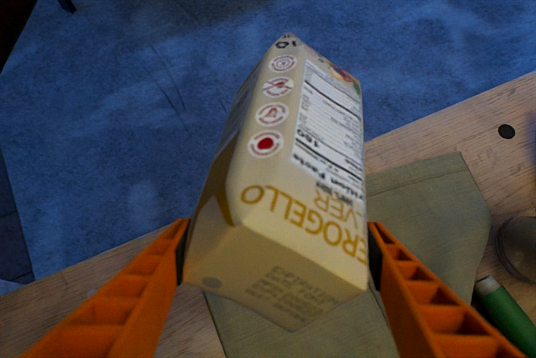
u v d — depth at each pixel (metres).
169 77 1.547
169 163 1.431
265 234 0.102
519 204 0.474
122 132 1.469
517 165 0.490
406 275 0.111
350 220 0.116
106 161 1.431
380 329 0.423
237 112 0.150
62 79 1.537
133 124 1.480
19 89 1.521
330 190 0.119
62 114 1.489
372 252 0.124
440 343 0.082
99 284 0.439
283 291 0.115
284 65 0.152
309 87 0.146
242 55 1.584
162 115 1.494
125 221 1.361
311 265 0.107
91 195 1.389
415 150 0.495
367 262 0.118
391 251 0.120
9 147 1.444
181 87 1.534
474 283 0.437
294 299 0.117
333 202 0.117
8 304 0.431
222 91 1.530
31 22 1.620
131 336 0.085
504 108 0.515
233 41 1.605
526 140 0.501
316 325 0.425
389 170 0.482
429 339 0.082
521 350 0.401
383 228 0.131
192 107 1.506
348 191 0.123
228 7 1.659
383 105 1.518
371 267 0.125
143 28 1.619
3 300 0.433
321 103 0.145
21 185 1.398
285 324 0.127
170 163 1.431
